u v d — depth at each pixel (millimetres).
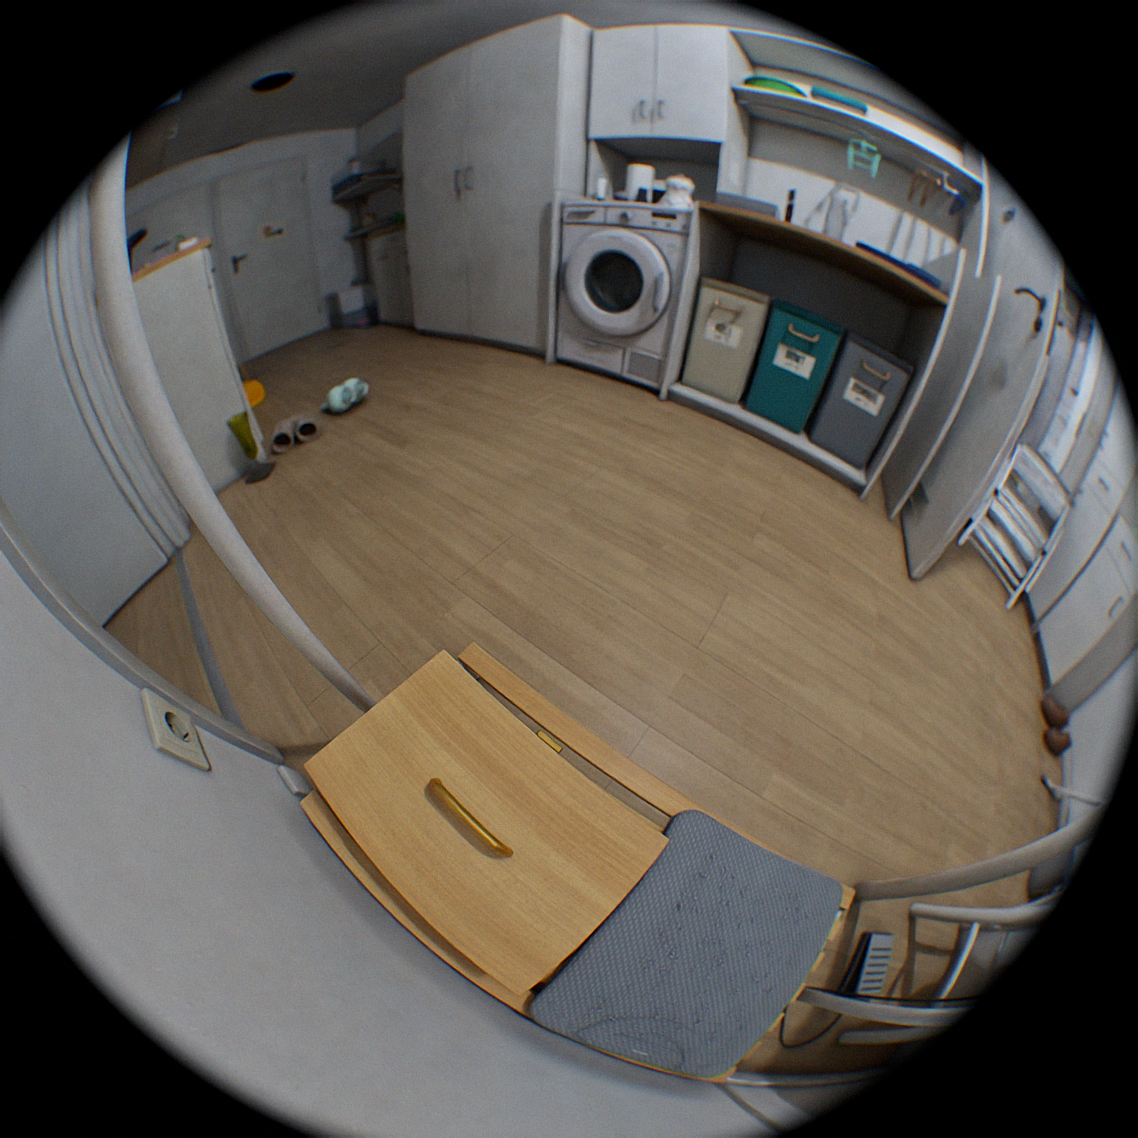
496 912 219
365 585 737
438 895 225
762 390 1195
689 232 876
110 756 115
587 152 915
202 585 711
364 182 1566
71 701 97
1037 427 710
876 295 850
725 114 461
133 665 220
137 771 138
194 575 731
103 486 469
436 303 1850
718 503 966
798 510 980
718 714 578
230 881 148
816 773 490
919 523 843
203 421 804
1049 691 399
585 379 1540
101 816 70
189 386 697
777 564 821
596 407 1329
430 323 1997
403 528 854
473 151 963
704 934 253
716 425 1313
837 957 241
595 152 904
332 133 1204
